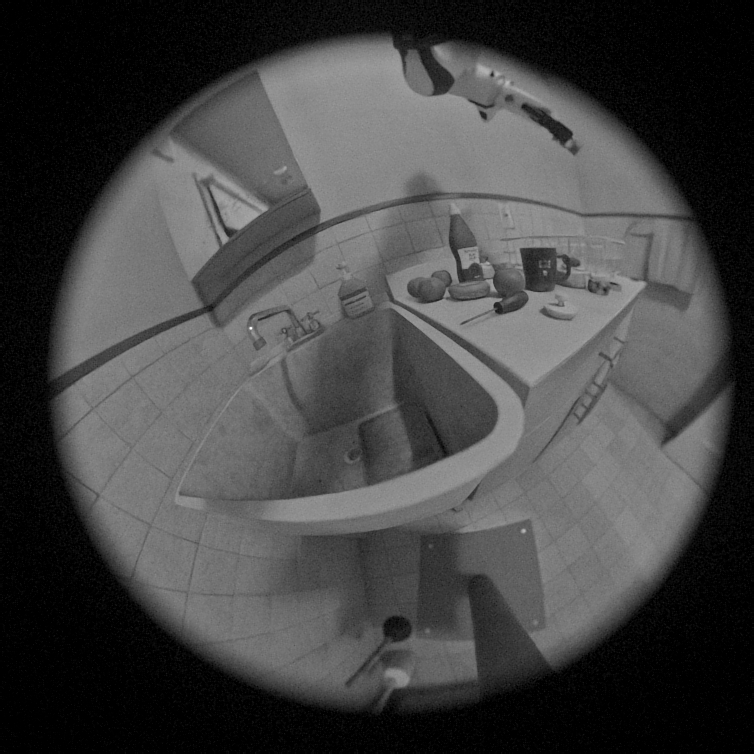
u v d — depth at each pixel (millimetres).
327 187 276
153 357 141
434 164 263
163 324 169
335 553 420
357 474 414
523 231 413
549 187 261
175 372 203
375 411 592
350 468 436
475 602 145
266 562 187
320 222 340
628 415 366
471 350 176
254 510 81
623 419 383
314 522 110
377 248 419
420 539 539
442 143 204
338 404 551
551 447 485
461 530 514
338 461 467
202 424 252
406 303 395
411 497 74
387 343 477
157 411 134
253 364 505
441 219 386
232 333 434
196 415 242
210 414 289
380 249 422
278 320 466
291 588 172
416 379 462
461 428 204
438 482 76
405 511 126
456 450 266
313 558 322
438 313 268
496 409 103
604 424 466
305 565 275
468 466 77
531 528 366
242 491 254
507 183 291
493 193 326
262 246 327
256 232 246
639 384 336
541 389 106
